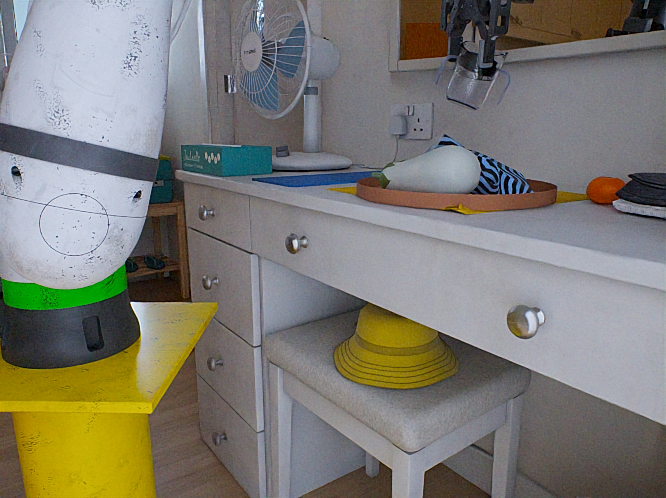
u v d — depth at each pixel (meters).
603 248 0.449
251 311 1.056
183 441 1.424
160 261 2.655
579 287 0.473
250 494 1.197
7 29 2.433
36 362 0.553
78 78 0.370
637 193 0.633
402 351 0.825
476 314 0.576
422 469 0.766
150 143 0.420
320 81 1.559
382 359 0.829
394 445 0.765
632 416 0.926
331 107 1.542
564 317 0.489
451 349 0.940
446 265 0.604
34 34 0.372
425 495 1.215
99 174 0.387
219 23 2.196
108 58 0.377
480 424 0.863
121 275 0.611
